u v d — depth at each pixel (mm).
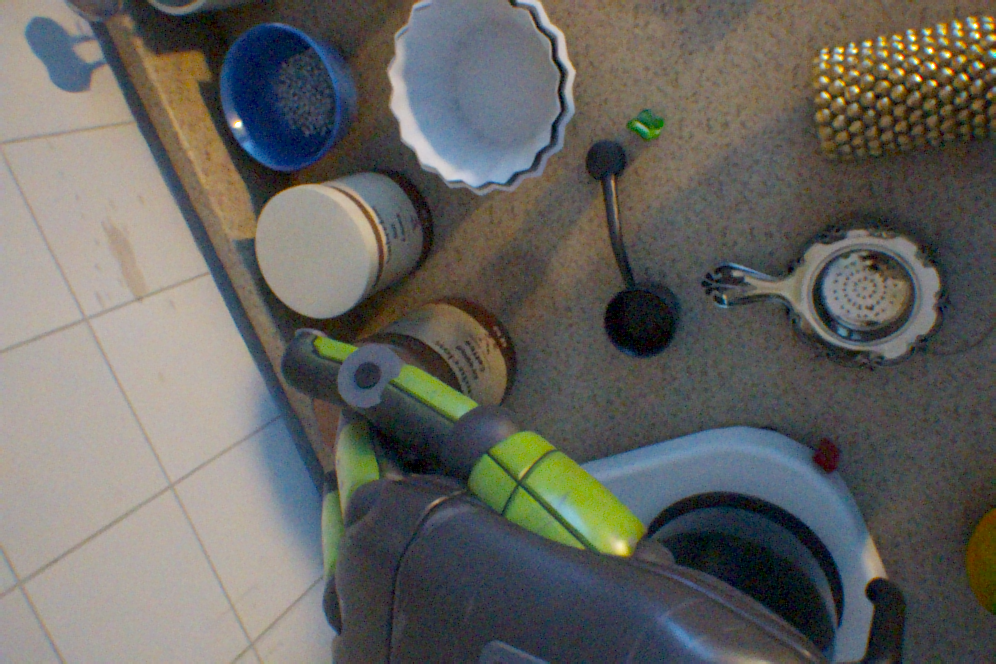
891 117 479
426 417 221
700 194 587
